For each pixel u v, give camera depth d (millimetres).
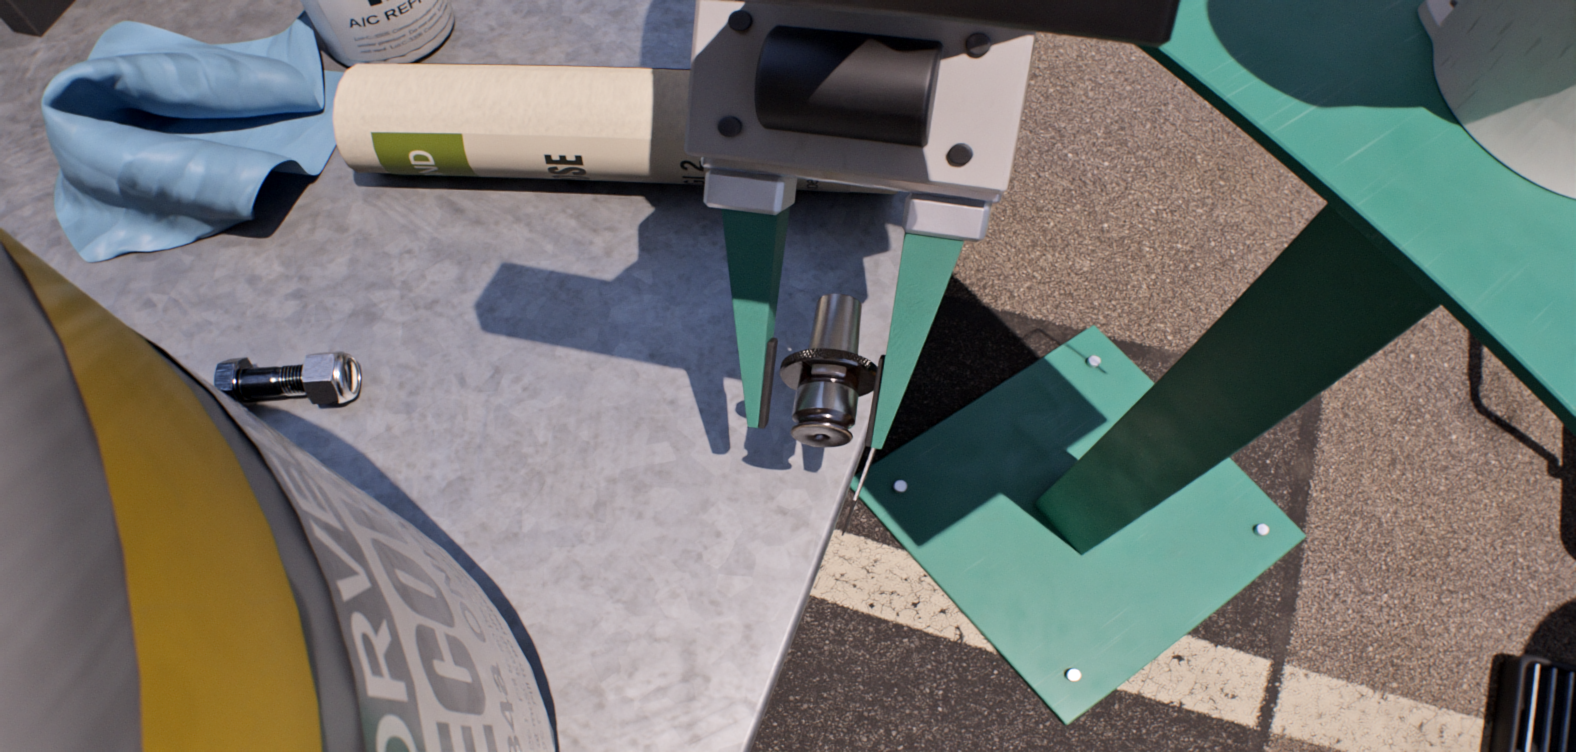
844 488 376
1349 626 1250
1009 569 1271
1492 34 428
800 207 430
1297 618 1256
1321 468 1350
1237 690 1214
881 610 1258
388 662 160
